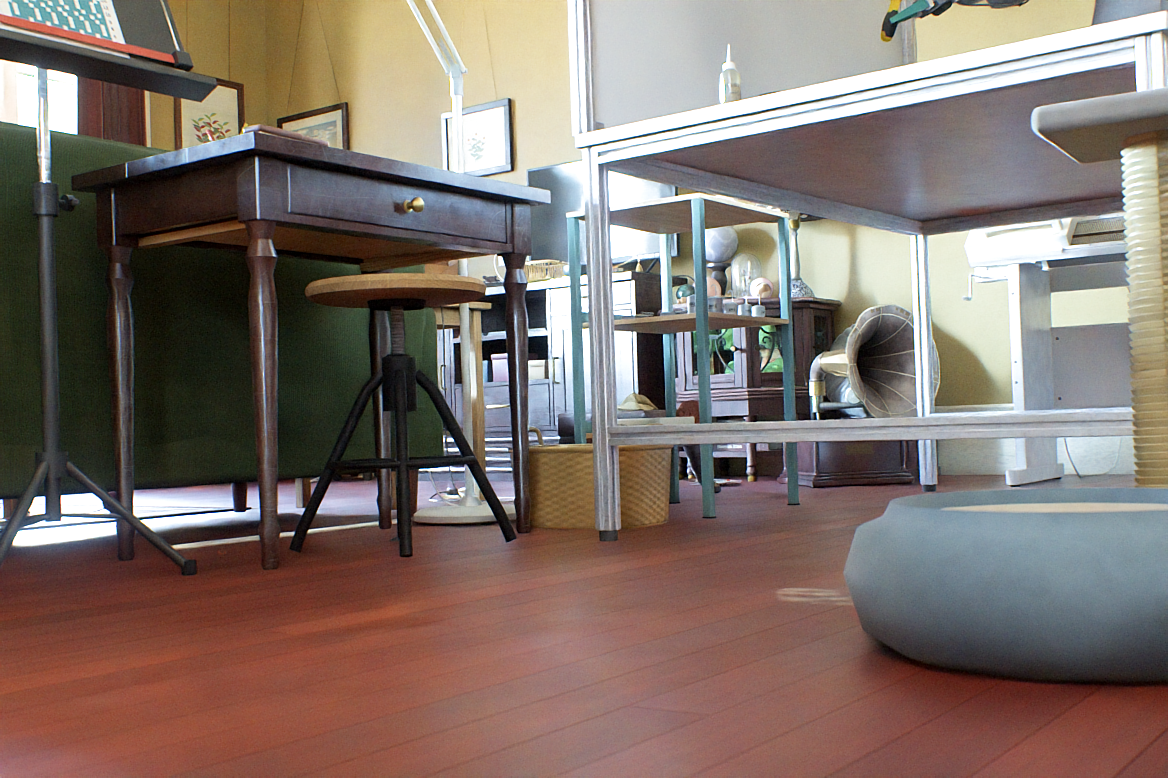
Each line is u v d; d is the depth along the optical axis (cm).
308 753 92.5
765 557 209.6
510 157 569.4
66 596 189.3
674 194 499.5
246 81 658.2
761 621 144.8
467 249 263.2
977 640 108.8
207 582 201.1
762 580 180.6
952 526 113.9
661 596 167.9
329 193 229.2
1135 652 103.8
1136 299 160.2
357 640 141.2
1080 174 297.3
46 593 193.8
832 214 321.9
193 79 214.1
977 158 274.0
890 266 467.2
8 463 241.6
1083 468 425.9
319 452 303.4
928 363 363.2
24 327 243.3
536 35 563.1
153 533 210.4
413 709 105.7
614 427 245.6
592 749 90.9
